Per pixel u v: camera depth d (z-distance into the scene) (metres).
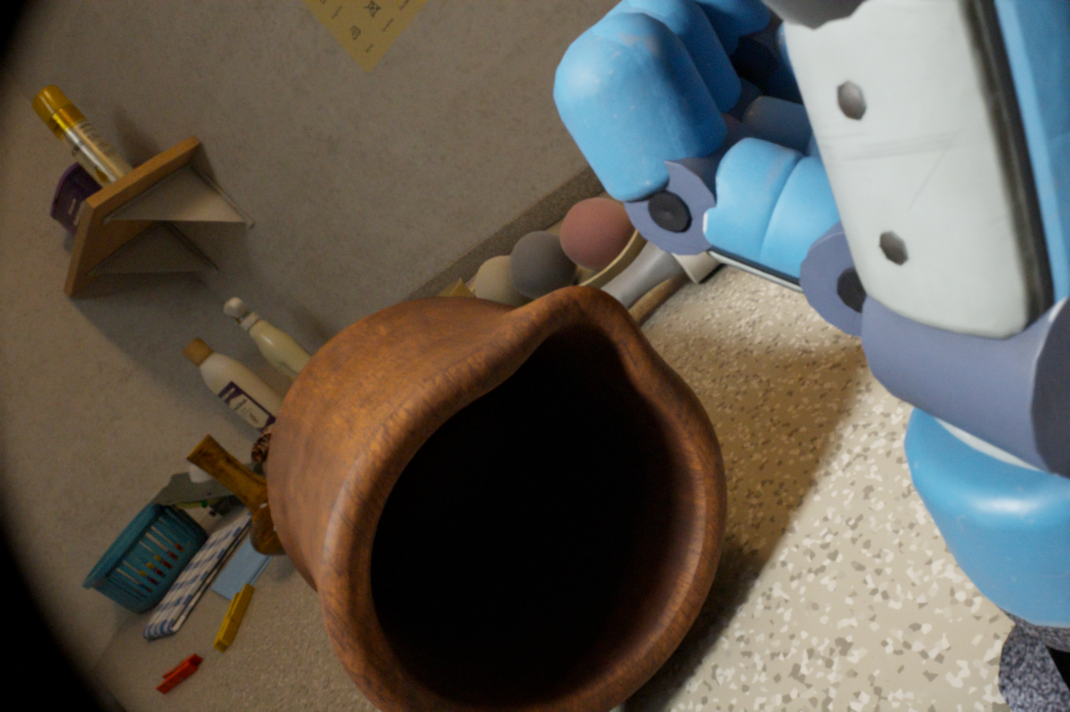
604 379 0.170
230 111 0.878
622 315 0.147
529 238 0.510
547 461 0.275
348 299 1.083
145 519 0.756
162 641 0.590
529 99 0.738
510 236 0.861
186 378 1.098
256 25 0.769
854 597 0.153
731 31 0.075
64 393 0.921
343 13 0.726
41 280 0.946
